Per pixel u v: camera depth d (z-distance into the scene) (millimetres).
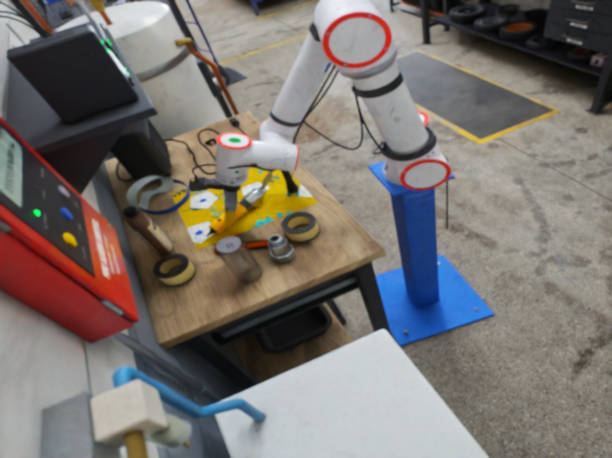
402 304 1951
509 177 2424
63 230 652
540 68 3190
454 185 2463
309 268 1107
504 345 1736
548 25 2630
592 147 2470
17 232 529
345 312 1991
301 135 3156
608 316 1736
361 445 790
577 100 2820
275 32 4755
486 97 3027
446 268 2047
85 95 848
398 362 892
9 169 597
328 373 904
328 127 3163
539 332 1746
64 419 499
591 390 1552
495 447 1480
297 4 5313
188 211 1374
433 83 3303
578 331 1716
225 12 5635
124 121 860
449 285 1976
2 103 1014
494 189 2379
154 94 1763
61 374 593
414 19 4292
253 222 1277
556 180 2338
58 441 482
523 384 1612
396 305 1953
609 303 1775
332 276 1104
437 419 797
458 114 2943
